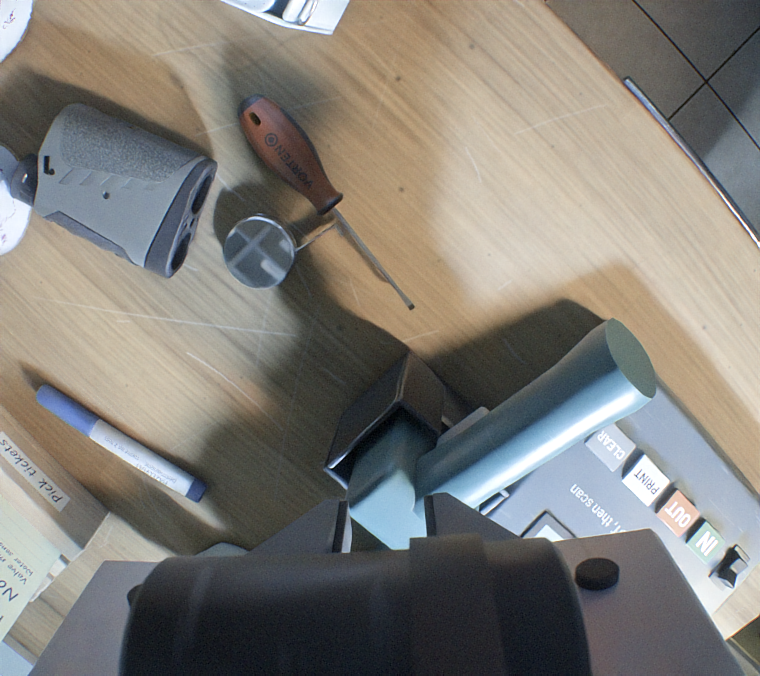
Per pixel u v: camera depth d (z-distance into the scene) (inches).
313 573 2.69
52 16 14.93
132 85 15.45
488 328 16.78
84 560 20.92
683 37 44.12
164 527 19.94
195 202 15.89
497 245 16.05
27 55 15.32
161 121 15.72
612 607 3.24
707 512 16.19
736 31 43.33
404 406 14.55
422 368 16.52
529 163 15.31
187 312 17.39
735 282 15.72
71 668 2.96
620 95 14.53
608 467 15.51
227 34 14.87
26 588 16.66
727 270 15.64
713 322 16.13
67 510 18.62
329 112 15.33
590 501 15.72
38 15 14.93
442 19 14.36
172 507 19.63
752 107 45.20
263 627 2.41
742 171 47.02
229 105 15.46
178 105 15.55
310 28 11.87
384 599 2.50
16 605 16.00
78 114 14.57
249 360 17.68
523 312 16.55
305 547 5.29
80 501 19.26
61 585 21.54
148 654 2.33
